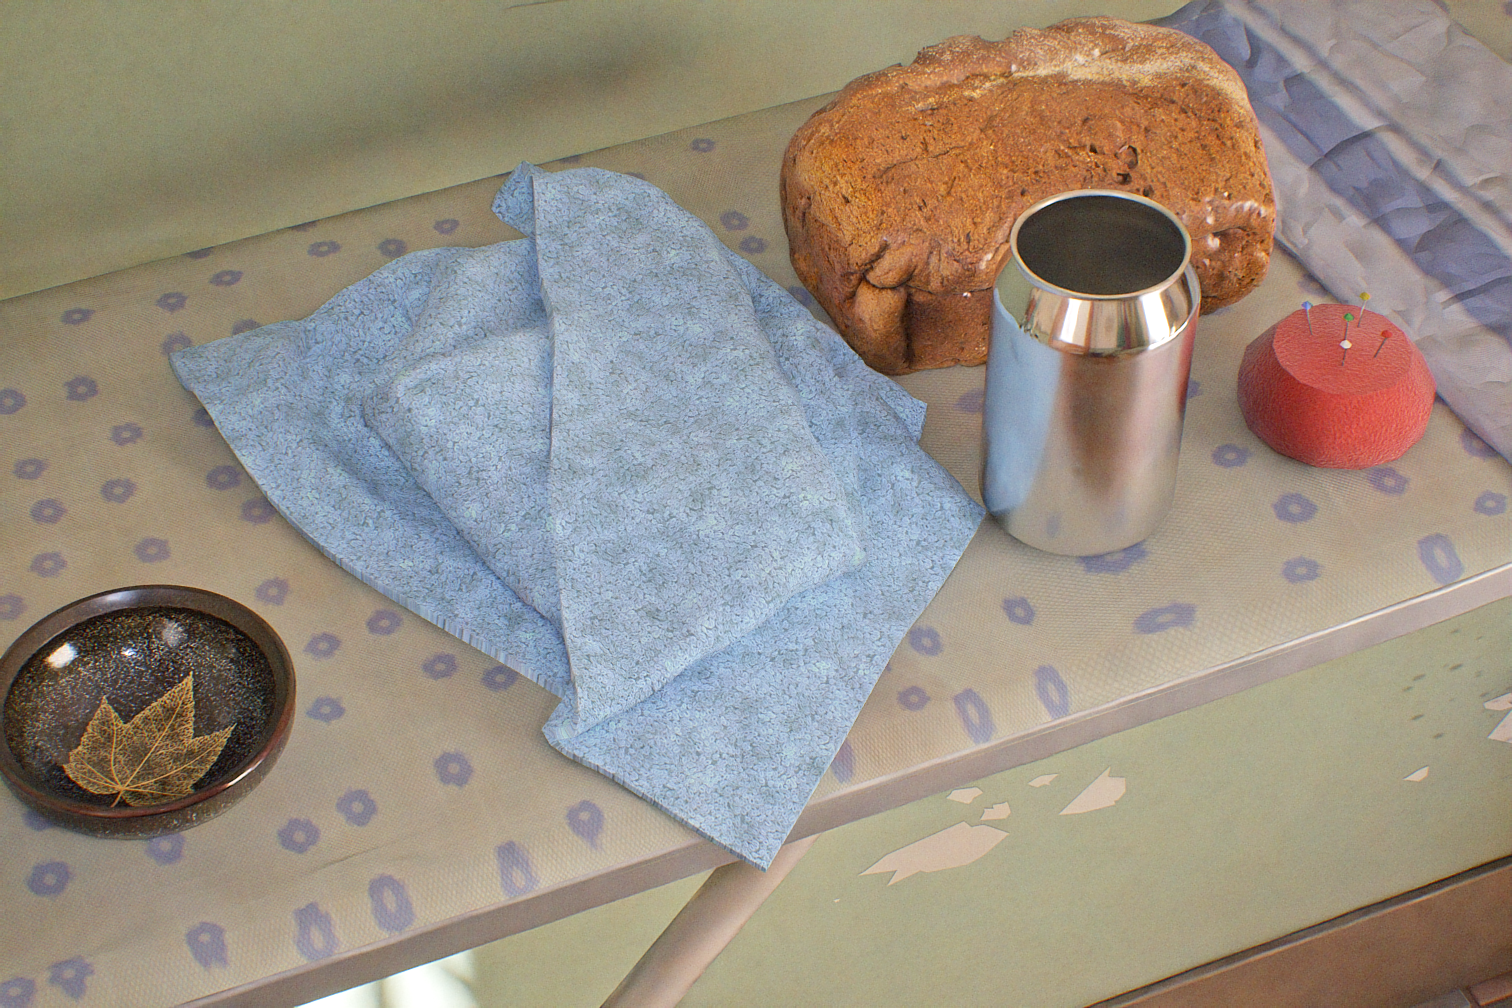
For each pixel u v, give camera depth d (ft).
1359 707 5.745
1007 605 3.359
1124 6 4.354
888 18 4.196
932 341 3.557
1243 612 3.366
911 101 3.557
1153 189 3.516
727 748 3.192
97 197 3.871
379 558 3.379
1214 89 3.594
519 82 4.018
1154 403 3.242
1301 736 5.730
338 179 4.004
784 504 3.264
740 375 3.392
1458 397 3.585
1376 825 6.039
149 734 3.173
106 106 3.788
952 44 3.607
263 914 3.061
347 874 3.096
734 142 3.952
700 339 3.438
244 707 3.164
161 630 3.206
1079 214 3.313
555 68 4.026
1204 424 3.564
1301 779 5.825
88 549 3.414
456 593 3.342
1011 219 3.487
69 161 3.819
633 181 3.644
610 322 3.485
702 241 3.580
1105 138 3.547
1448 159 3.897
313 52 3.858
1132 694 3.314
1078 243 3.349
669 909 5.305
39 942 3.029
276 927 3.054
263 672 3.159
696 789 3.168
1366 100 3.991
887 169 3.515
